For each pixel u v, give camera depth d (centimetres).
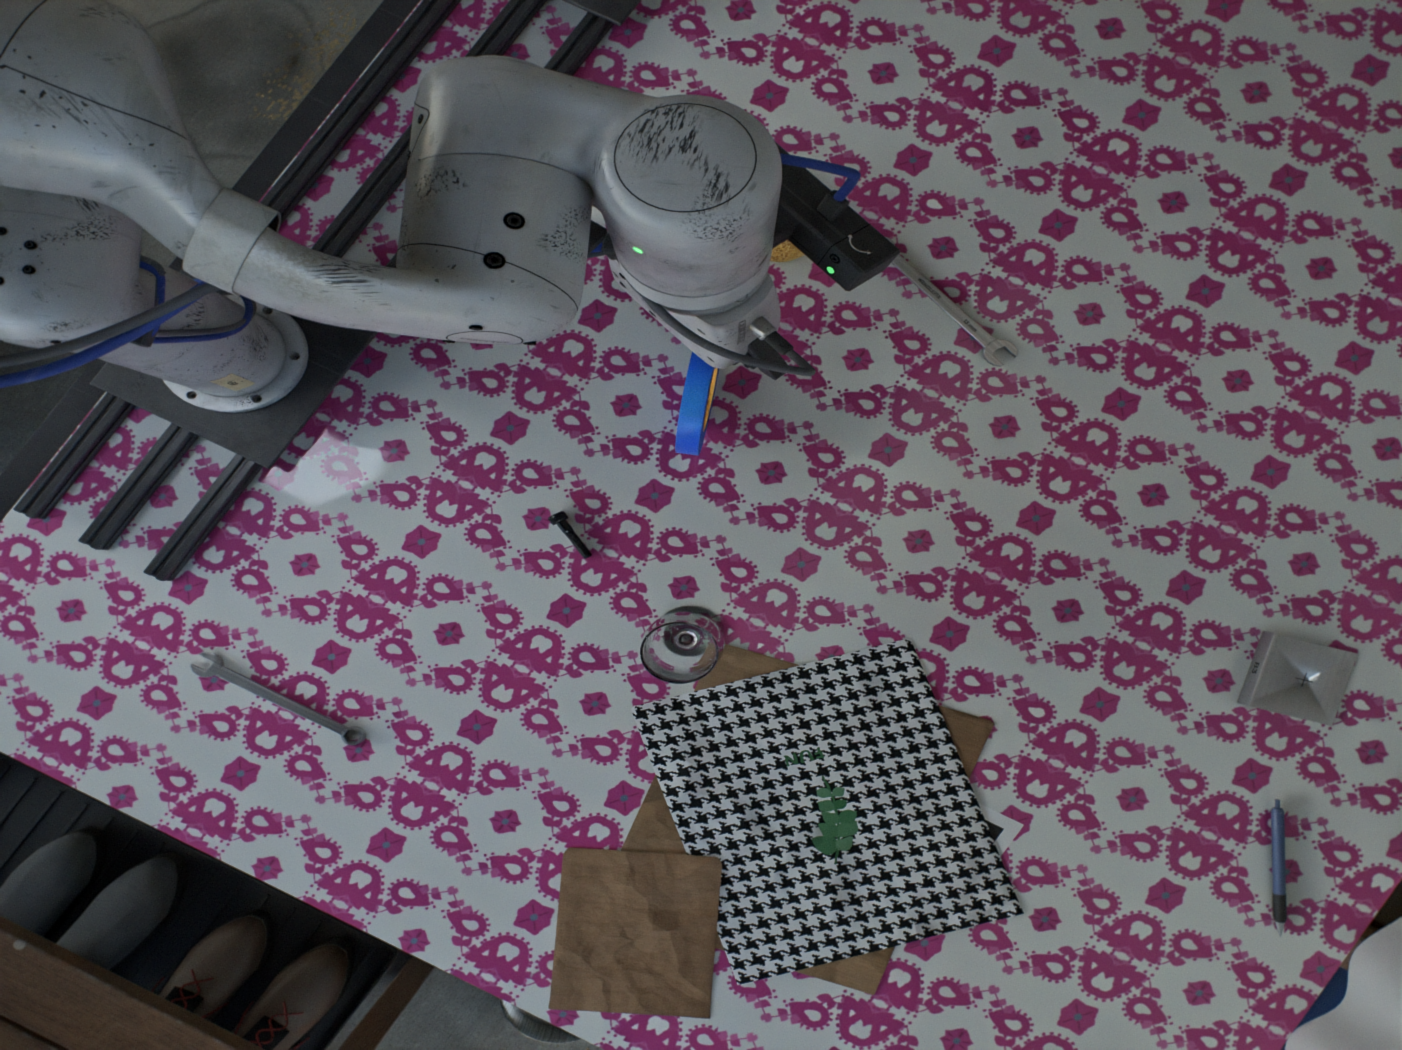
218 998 157.0
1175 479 97.8
